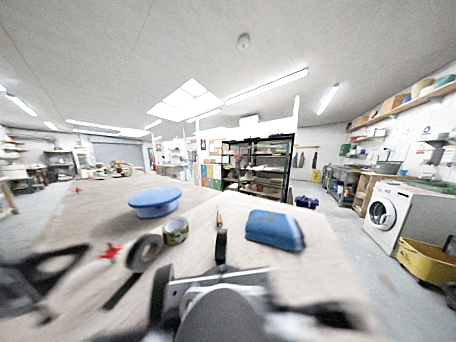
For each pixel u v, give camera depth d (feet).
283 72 5.148
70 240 1.366
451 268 2.721
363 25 3.304
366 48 4.018
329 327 0.202
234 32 3.463
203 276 0.278
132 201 1.804
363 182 6.859
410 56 4.360
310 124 13.840
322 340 0.583
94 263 1.014
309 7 2.891
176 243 1.214
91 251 1.204
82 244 0.725
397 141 6.524
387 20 3.185
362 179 6.865
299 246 1.131
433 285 3.110
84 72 5.054
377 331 0.611
